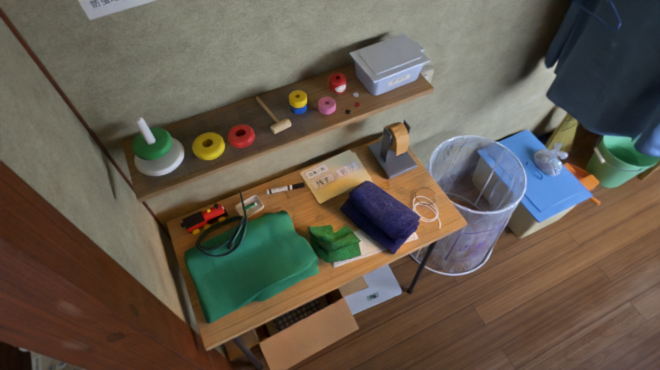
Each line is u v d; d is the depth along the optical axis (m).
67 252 0.584
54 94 0.847
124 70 0.914
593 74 1.466
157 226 1.355
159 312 0.927
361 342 1.815
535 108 2.056
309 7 1.005
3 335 0.577
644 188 2.257
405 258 2.032
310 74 1.180
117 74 0.914
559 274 1.986
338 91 1.134
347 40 1.143
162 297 1.043
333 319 1.646
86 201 0.775
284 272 1.220
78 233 0.652
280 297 1.216
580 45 1.440
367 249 1.298
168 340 0.907
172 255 1.408
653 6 1.218
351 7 1.062
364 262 1.276
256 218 1.362
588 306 1.901
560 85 1.581
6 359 1.142
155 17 0.855
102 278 0.674
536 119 2.169
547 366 1.760
